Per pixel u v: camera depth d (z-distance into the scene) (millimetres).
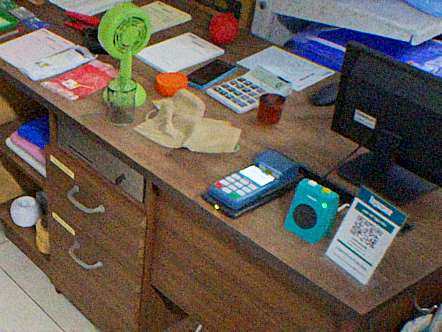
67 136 1914
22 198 2482
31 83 1939
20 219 2451
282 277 1476
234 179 1520
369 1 1907
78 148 1893
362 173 1564
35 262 2502
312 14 1994
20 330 2303
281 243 1427
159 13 2217
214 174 1605
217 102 1829
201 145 1684
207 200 1523
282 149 1665
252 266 1539
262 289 1545
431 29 1793
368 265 1301
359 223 1304
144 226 1765
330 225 1412
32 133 2206
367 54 1468
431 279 1449
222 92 1833
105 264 1991
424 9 1835
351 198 1534
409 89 1411
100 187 1838
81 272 2138
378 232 1273
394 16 1837
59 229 2138
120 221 1824
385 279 1342
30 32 2165
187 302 1810
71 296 2273
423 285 1443
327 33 2110
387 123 1484
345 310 1307
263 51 2014
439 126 1386
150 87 1898
